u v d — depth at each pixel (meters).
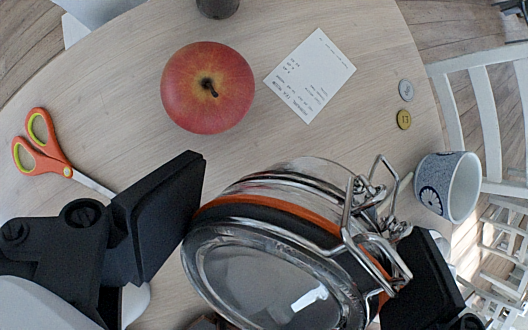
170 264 0.197
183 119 0.134
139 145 0.179
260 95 0.194
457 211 0.208
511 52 0.221
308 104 0.203
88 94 0.162
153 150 0.182
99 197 0.176
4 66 0.598
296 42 0.194
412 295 0.052
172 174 0.060
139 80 0.172
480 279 1.709
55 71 0.149
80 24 0.290
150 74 0.173
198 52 0.123
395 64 0.218
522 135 1.590
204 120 0.135
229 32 0.181
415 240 0.064
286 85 0.197
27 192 0.155
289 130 0.203
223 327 0.194
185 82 0.124
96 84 0.163
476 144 1.291
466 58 0.334
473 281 1.646
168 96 0.128
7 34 0.557
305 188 0.070
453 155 0.190
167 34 0.170
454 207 0.216
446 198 0.181
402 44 0.217
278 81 0.195
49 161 0.153
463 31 1.156
